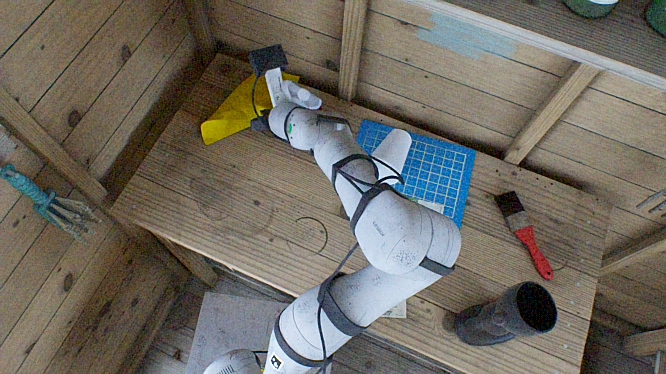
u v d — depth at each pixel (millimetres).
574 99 955
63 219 868
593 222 1097
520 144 1082
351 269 1033
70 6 846
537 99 999
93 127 1038
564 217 1100
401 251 505
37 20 792
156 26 1109
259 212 1083
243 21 1189
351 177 590
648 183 1078
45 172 950
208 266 1685
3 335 1017
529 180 1138
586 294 1025
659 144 962
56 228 1050
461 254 1055
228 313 1092
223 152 1145
